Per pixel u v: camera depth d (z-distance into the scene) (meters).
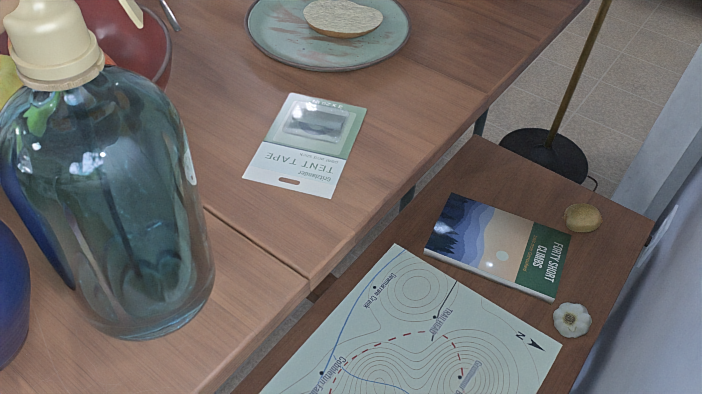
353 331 0.774
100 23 0.642
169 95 0.627
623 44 2.128
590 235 0.908
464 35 0.735
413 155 0.579
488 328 0.786
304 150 0.575
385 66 0.681
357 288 0.820
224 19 0.736
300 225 0.511
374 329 0.777
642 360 0.545
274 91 0.640
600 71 2.002
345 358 0.746
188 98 0.624
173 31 0.712
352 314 0.791
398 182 0.552
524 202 0.950
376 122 0.611
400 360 0.748
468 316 0.797
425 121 0.616
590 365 0.914
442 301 0.812
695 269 0.549
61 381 0.405
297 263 0.483
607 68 2.017
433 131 0.605
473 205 0.919
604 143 1.744
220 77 0.652
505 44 0.725
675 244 0.773
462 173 0.990
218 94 0.631
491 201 0.948
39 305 0.445
